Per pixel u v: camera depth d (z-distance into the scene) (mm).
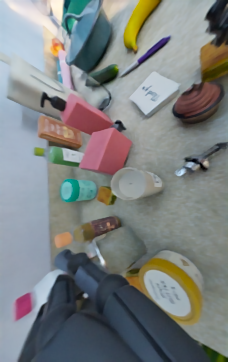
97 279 58
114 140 246
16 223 310
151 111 253
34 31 806
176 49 240
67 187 332
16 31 668
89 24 353
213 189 175
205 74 183
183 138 212
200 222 182
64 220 381
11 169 356
